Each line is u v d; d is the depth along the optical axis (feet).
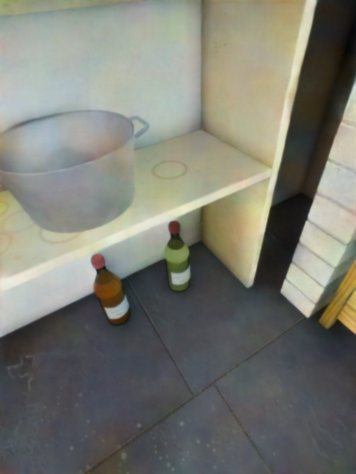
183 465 1.877
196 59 2.080
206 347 2.464
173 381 2.273
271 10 1.457
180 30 1.902
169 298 2.867
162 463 1.892
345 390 2.149
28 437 2.049
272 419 2.038
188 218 3.098
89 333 2.634
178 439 1.985
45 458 1.951
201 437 1.986
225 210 2.662
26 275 1.365
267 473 1.821
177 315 2.716
